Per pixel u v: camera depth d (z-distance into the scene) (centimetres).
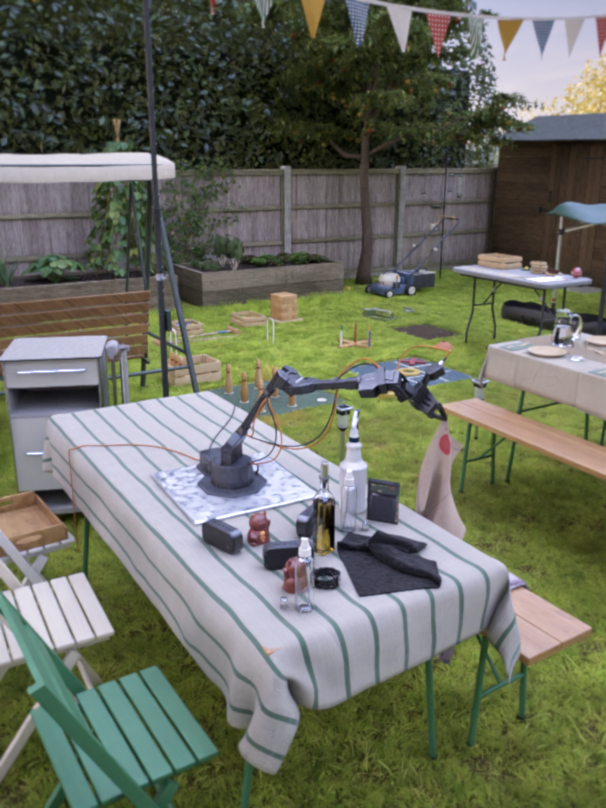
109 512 250.0
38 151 904.0
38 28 902.4
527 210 1173.7
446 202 1200.3
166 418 309.3
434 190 1186.1
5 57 859.6
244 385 573.6
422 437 506.9
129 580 335.5
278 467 258.9
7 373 354.2
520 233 1192.3
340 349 736.2
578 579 336.2
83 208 917.9
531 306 868.8
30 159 440.8
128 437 288.4
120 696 197.5
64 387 399.3
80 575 253.9
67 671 195.8
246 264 1008.5
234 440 236.6
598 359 401.5
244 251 953.1
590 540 373.0
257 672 165.7
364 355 710.4
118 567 346.7
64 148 930.7
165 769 174.2
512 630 198.7
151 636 296.9
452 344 748.7
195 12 1063.6
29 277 884.8
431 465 228.9
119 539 245.2
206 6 1083.9
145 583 227.0
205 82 1003.2
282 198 1050.4
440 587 189.2
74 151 945.9
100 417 309.9
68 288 826.5
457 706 259.6
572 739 246.6
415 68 963.2
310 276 982.1
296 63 1050.0
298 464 264.2
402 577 193.1
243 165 1111.1
